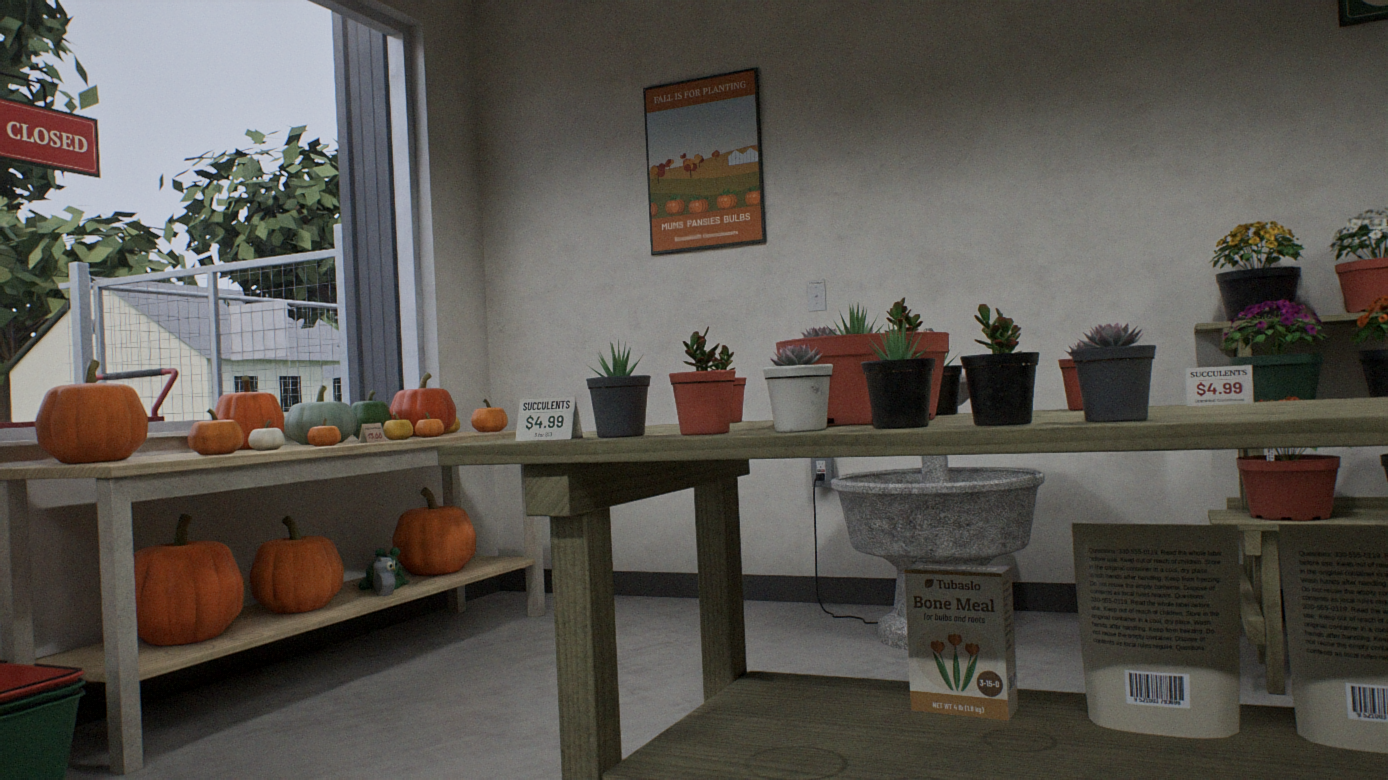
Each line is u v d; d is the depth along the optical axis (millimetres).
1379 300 2820
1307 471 2554
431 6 4331
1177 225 3457
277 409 3113
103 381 5909
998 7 3678
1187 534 1514
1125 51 3512
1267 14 3339
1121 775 1346
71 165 2680
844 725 1601
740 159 4068
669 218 4198
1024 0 3642
